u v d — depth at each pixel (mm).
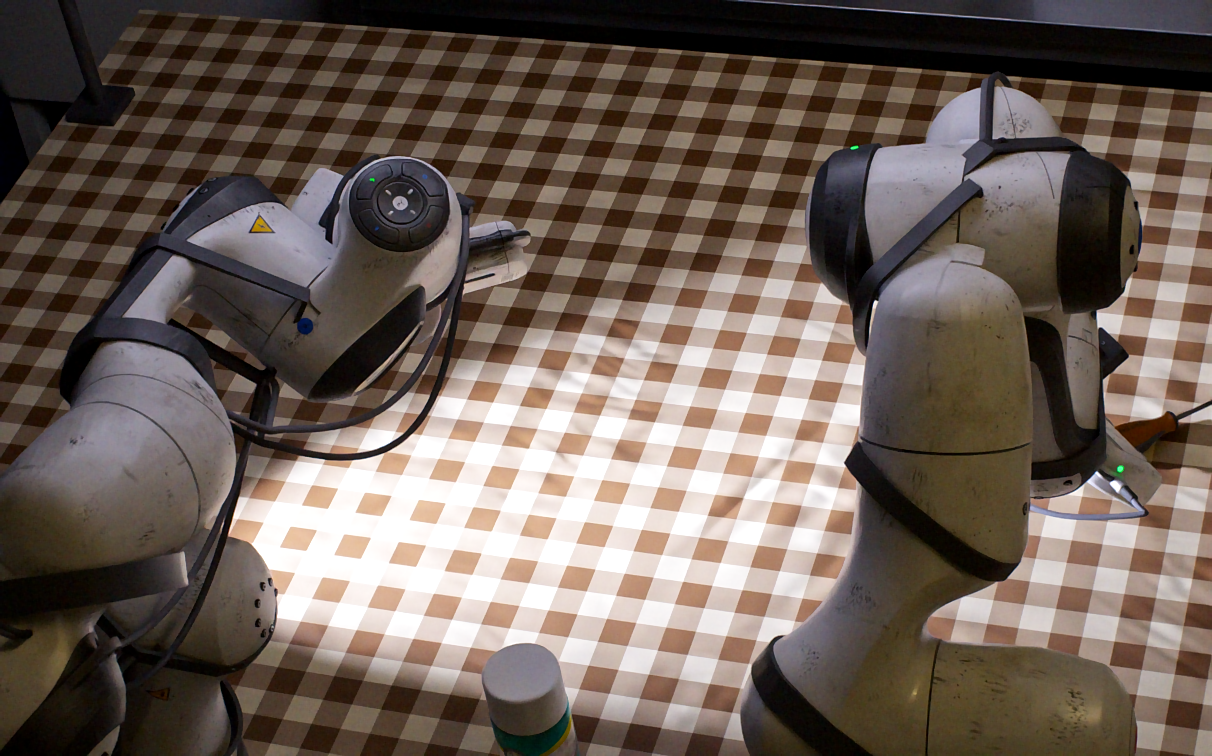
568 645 2178
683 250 2543
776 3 2837
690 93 2733
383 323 1741
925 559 1572
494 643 2190
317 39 2895
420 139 2732
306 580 2272
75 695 1459
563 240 2577
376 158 1891
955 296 1554
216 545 1782
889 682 1598
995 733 1584
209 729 1889
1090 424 1972
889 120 2657
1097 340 2018
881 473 1578
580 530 2276
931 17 2788
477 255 1923
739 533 2250
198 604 1707
